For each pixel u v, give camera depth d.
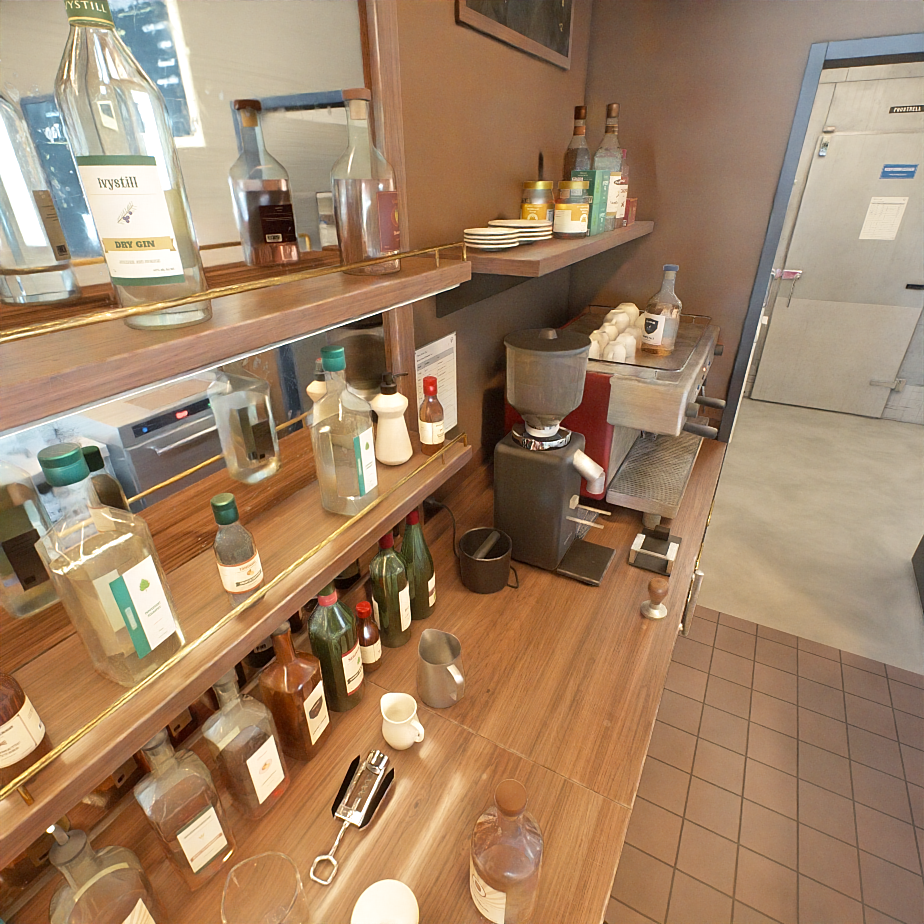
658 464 1.627
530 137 1.477
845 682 2.137
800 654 2.263
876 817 1.688
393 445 1.010
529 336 1.170
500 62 1.254
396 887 0.704
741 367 1.862
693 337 1.669
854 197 3.911
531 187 1.304
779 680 2.148
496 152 1.331
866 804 1.723
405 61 0.969
